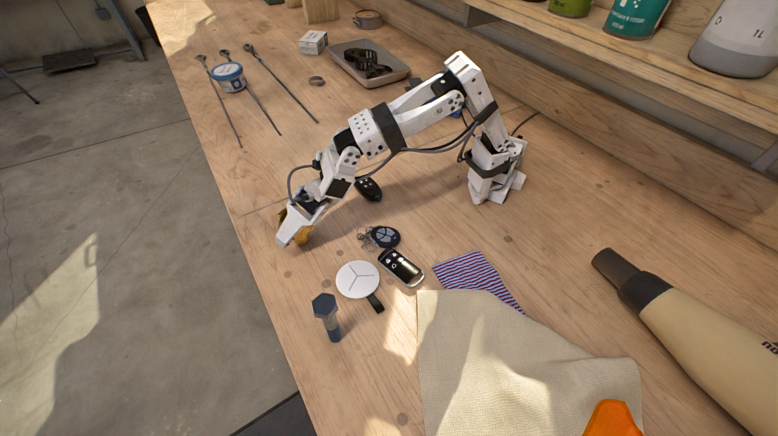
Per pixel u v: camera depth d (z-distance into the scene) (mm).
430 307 413
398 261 450
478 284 437
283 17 1114
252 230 497
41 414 1100
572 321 409
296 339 388
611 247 487
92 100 2435
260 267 454
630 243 492
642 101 573
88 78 2660
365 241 479
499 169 468
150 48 3066
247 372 1198
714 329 333
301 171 589
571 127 683
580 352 371
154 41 3081
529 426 314
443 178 583
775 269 465
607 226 514
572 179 586
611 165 614
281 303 419
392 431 329
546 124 703
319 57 908
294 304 418
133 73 2730
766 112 336
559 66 675
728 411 326
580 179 587
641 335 398
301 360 373
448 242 488
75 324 1307
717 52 378
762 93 334
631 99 587
